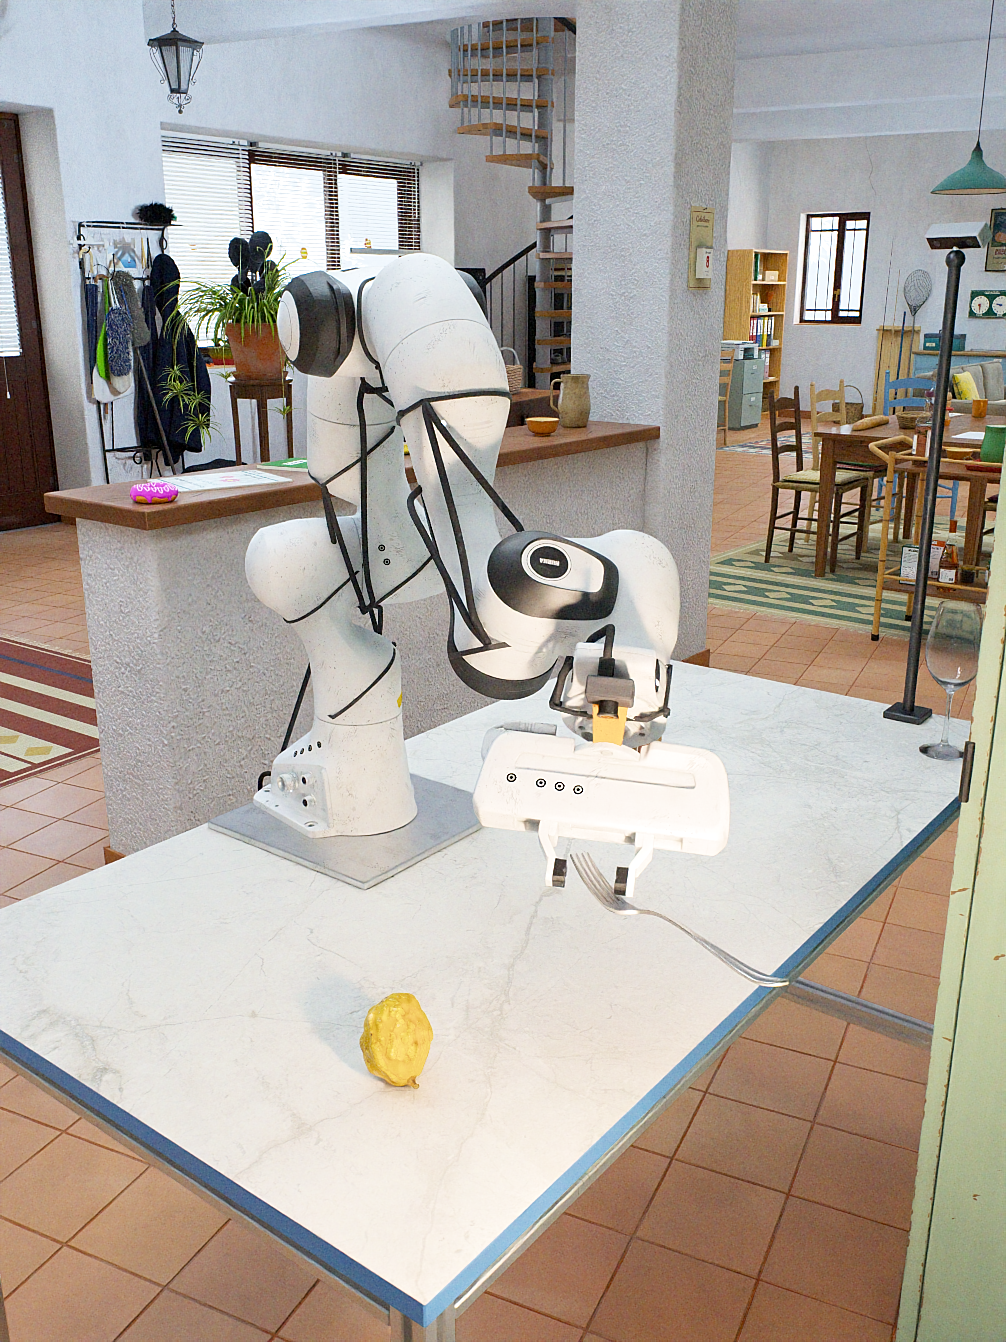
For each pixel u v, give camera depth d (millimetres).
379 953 1261
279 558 1401
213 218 8229
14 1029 1131
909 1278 1226
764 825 1563
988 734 1045
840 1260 1870
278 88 8066
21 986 1201
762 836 1532
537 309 9369
